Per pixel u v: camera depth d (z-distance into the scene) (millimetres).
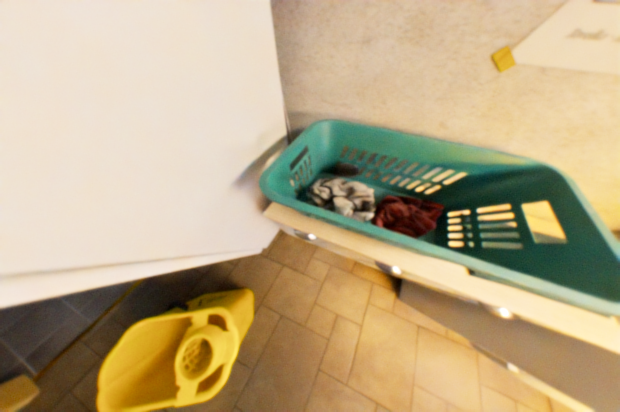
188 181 246
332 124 371
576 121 249
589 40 182
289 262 1098
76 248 165
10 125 102
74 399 723
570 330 306
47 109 110
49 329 869
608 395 320
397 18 221
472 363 810
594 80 207
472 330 571
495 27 198
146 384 560
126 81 136
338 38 264
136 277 255
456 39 218
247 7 191
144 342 646
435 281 356
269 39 242
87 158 139
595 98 221
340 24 248
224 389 747
